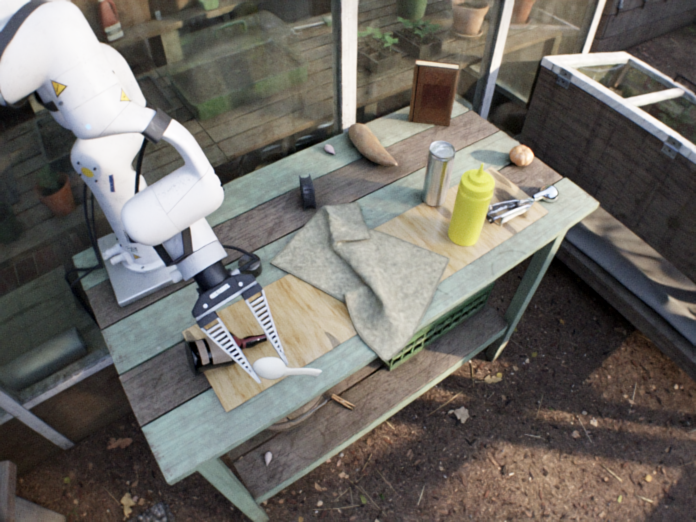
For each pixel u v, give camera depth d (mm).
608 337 1773
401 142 1226
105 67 519
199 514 1378
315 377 823
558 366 1700
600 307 1860
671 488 1399
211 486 1434
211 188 615
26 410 1242
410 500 1416
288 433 1287
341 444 1285
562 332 1790
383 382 1385
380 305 896
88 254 990
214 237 712
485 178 886
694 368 1473
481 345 1478
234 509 1392
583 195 1114
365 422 1309
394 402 1346
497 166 1173
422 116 1262
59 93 499
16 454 1339
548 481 1442
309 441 1274
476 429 1558
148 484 1428
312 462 1250
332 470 1475
